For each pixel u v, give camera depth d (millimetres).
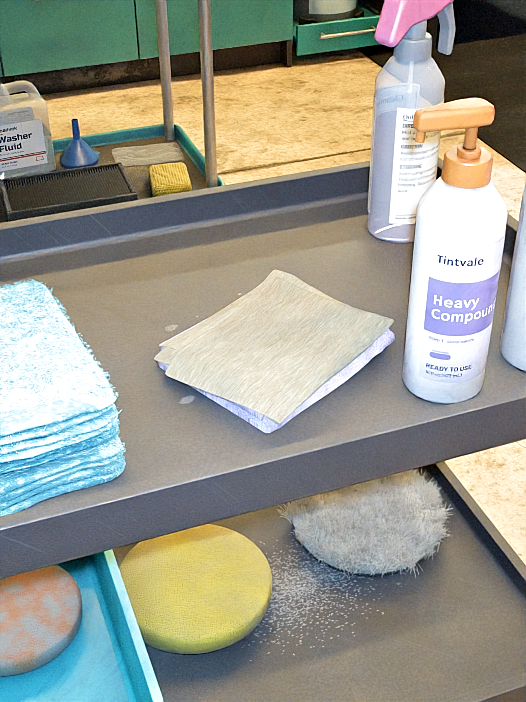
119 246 968
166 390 782
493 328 848
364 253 953
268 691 959
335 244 967
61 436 667
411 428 695
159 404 768
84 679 969
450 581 1069
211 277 919
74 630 996
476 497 1854
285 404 736
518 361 795
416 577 1074
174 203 978
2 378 692
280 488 682
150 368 806
